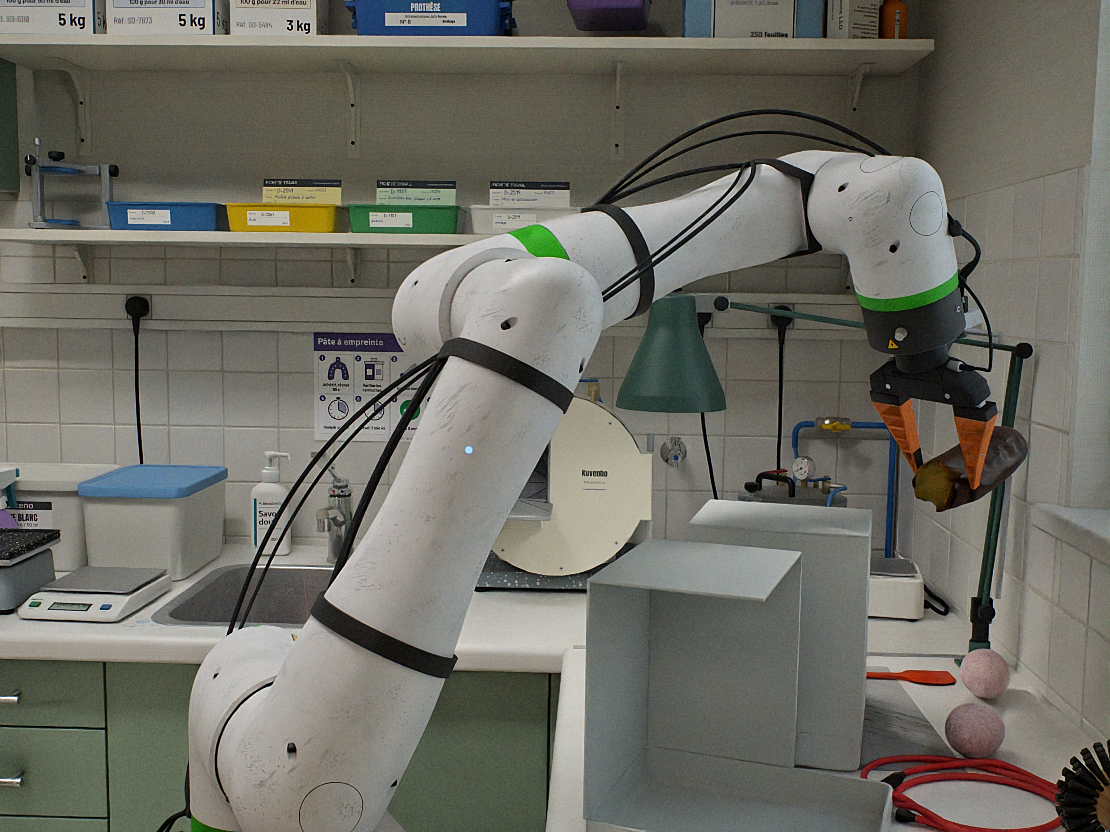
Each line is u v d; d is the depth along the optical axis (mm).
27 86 2241
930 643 1715
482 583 1963
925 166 1136
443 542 900
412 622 888
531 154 2219
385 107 2220
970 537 1803
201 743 993
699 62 2073
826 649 1236
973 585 1785
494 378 909
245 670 1002
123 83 2234
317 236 2013
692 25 2024
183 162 2245
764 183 1221
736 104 2195
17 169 2250
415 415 2270
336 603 900
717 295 1550
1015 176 1656
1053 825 1117
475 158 2224
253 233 2016
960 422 1249
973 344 1549
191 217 2063
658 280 1169
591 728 1041
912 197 1125
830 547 1225
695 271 1201
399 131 2224
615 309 1150
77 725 1743
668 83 2196
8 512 2003
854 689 1232
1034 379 1550
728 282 2224
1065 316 1450
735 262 1225
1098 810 765
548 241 1118
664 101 2200
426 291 1041
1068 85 1472
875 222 1142
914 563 1936
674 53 1997
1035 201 1557
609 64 2102
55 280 2272
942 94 2020
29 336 2284
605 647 1067
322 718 869
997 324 1698
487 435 905
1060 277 1468
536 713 1714
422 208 2044
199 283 2261
